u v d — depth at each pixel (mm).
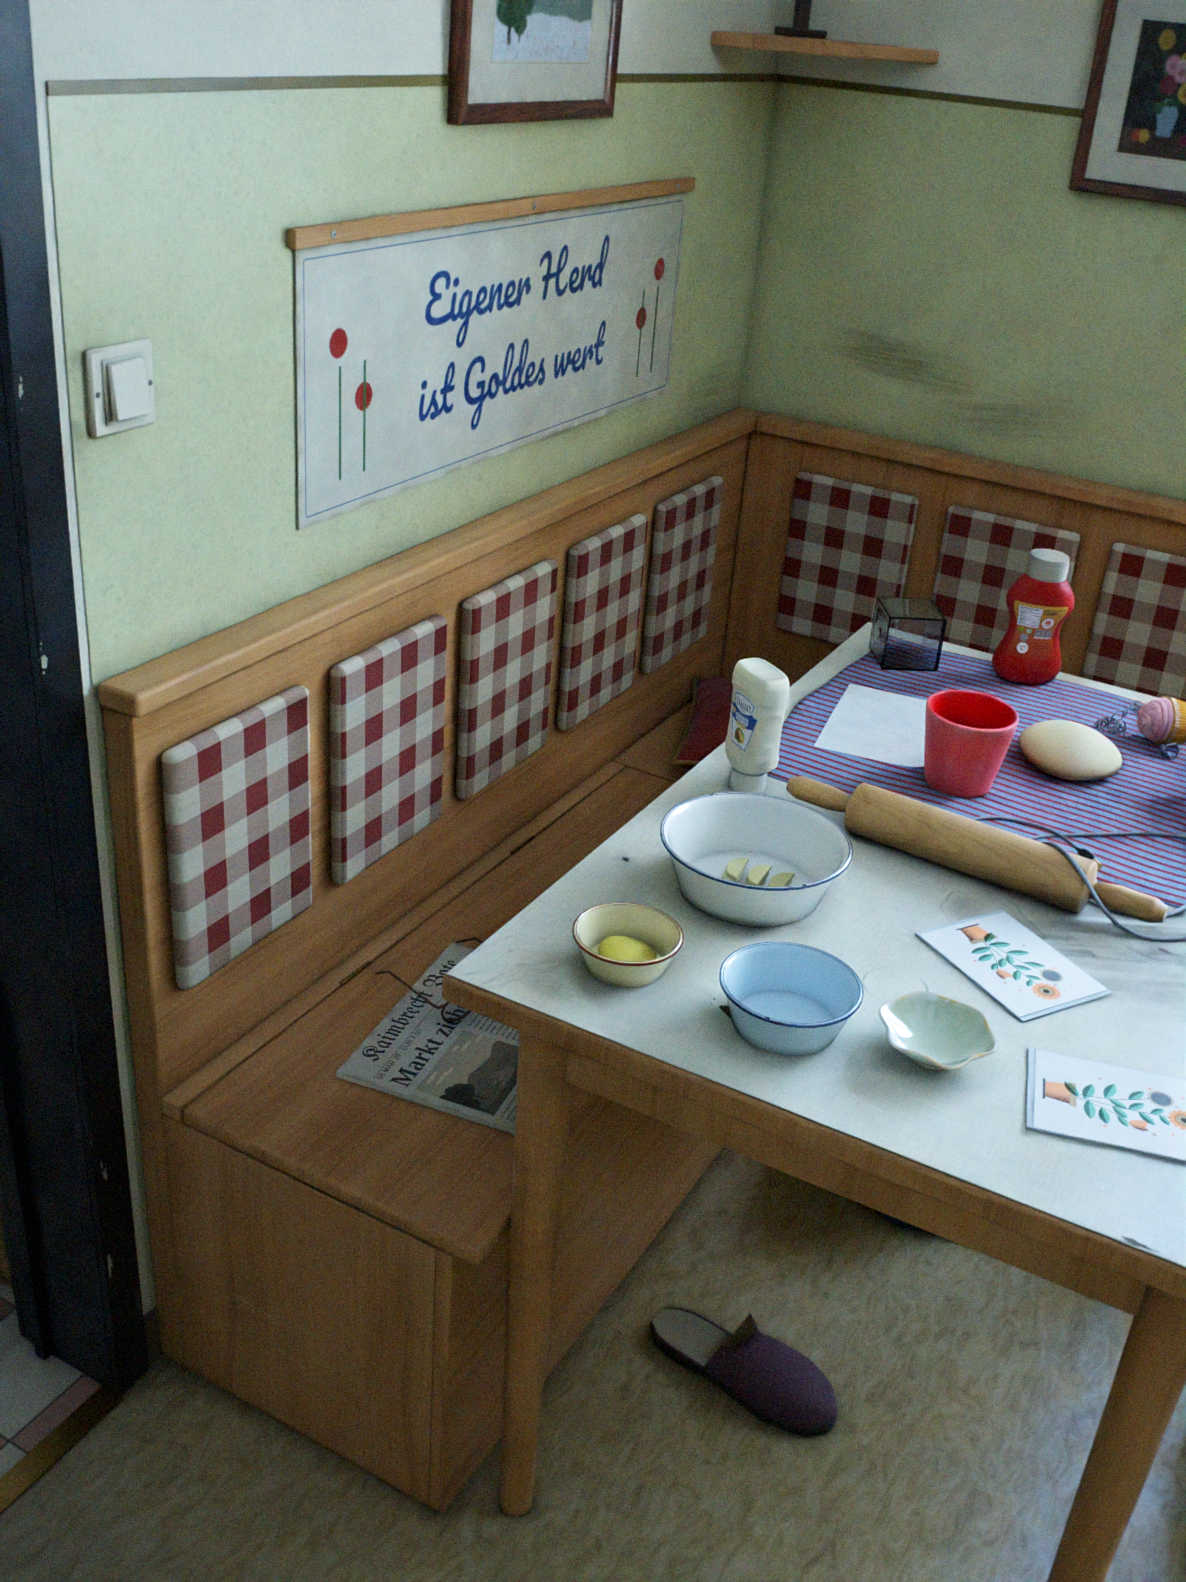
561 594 2188
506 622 2024
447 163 1725
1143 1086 1297
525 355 1987
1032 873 1540
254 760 1627
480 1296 1641
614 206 2076
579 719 2308
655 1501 1771
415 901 2070
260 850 1684
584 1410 1879
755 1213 2211
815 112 2407
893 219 2412
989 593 2504
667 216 2219
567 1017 1329
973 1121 1245
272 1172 1638
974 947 1471
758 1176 2282
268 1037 1798
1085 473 2418
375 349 1703
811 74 2389
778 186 2481
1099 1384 1973
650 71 2065
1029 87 2242
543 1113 1450
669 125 2153
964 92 2289
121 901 1587
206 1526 1694
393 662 1811
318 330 1607
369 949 1976
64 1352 1868
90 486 1393
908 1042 1317
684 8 2096
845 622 2651
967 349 2434
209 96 1380
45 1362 1875
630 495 2292
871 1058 1310
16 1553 1643
